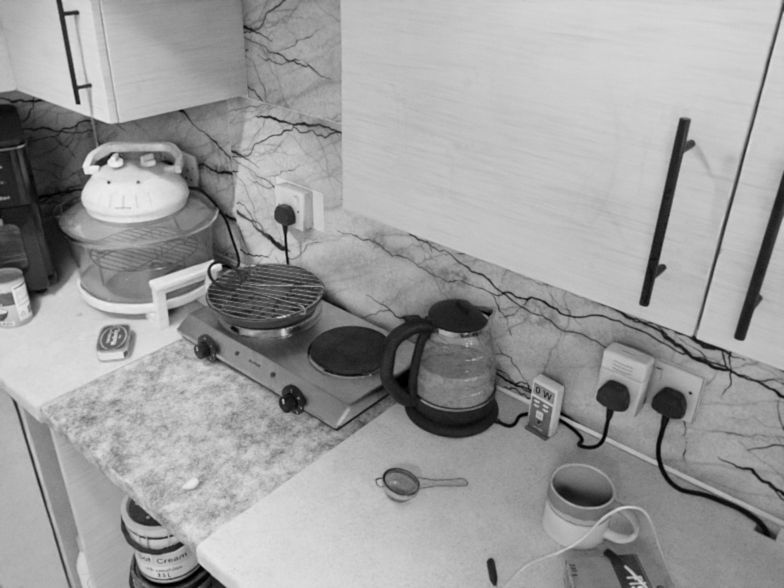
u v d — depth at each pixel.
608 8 0.667
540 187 0.785
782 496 1.085
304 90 1.442
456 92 0.811
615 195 0.730
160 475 1.168
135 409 1.314
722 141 0.644
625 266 0.752
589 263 0.779
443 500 1.132
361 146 0.939
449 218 0.885
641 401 1.146
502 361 1.359
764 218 0.644
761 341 0.686
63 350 1.472
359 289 1.555
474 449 1.237
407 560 1.028
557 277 0.813
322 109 1.428
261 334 1.419
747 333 0.693
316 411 1.261
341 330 1.431
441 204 0.886
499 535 1.072
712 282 0.697
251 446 1.234
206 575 1.604
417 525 1.086
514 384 1.360
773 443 1.064
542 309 1.253
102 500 1.564
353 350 1.375
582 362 1.239
